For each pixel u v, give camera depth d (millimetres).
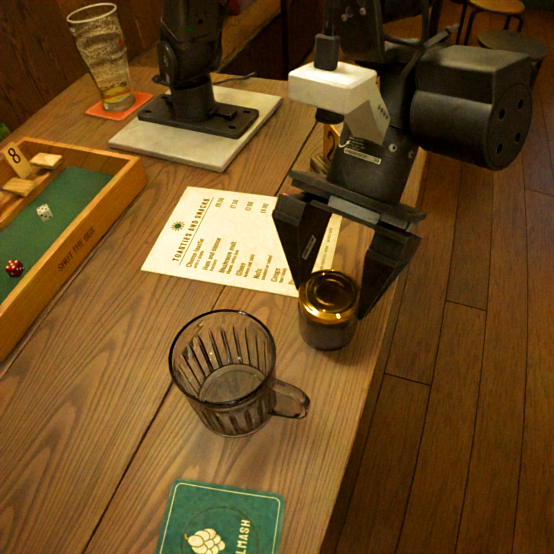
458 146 258
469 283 1375
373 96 244
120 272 485
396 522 951
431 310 1318
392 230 305
